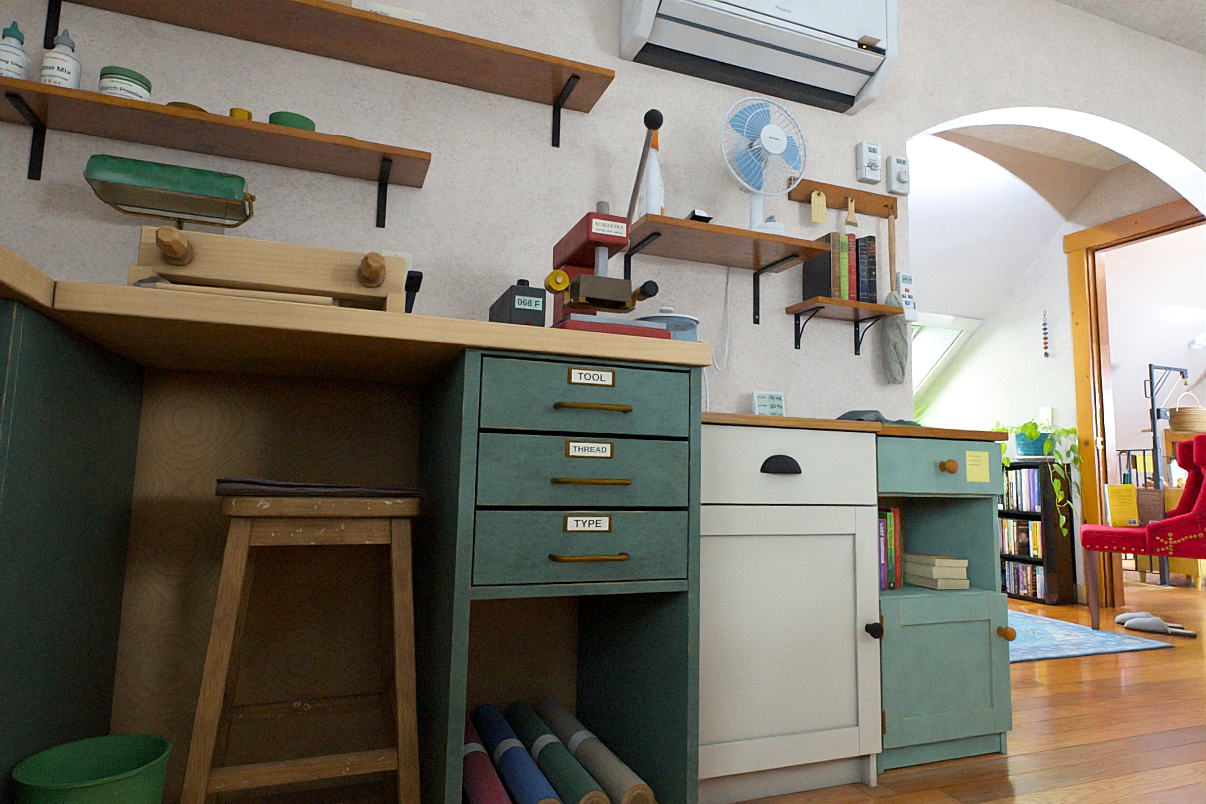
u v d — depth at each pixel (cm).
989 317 470.6
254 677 145.5
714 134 202.7
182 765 139.5
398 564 115.5
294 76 163.0
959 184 387.6
